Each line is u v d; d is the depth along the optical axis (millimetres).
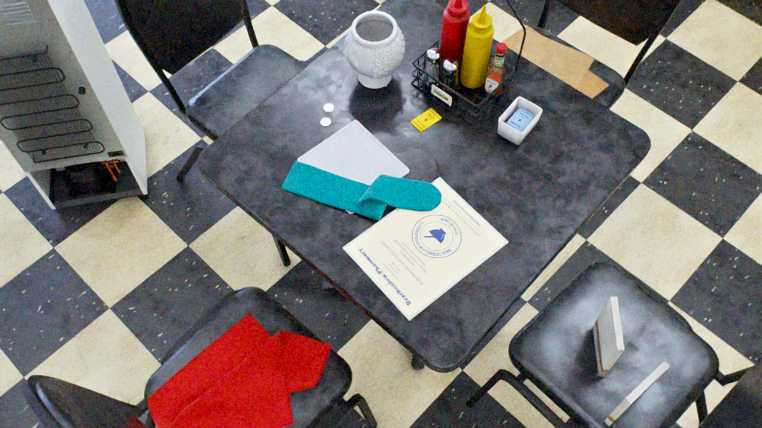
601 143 1712
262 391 1706
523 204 1633
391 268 1556
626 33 2126
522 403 2159
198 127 2132
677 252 2399
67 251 2433
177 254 2421
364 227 1609
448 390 2180
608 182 1659
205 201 2522
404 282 1539
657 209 2481
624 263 2382
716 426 1490
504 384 2187
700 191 2513
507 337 2260
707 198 2499
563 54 2214
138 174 2435
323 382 1723
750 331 2261
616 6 2101
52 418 1242
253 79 2191
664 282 2346
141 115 2712
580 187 1653
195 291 2353
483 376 2200
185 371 1740
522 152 1703
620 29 2132
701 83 2748
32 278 2385
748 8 2935
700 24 2895
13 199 2537
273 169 1690
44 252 2432
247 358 1741
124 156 2326
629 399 1524
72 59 1946
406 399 2168
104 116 2154
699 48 2834
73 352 2258
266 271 2384
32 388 1298
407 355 2235
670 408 1684
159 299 2341
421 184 1656
